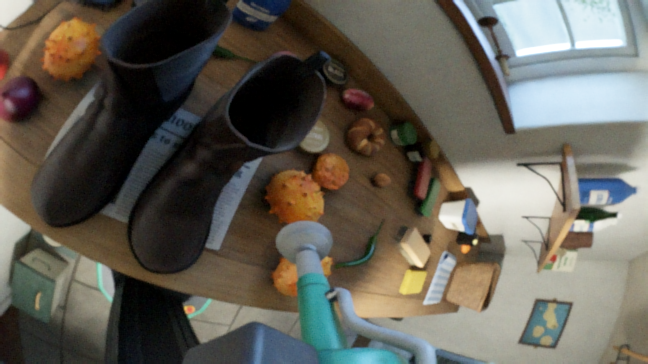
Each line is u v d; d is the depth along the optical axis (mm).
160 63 108
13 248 339
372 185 538
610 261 751
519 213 821
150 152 249
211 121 170
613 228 506
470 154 625
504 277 1395
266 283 359
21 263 318
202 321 1031
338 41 403
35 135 138
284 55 163
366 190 525
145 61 177
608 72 240
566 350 604
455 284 949
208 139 188
